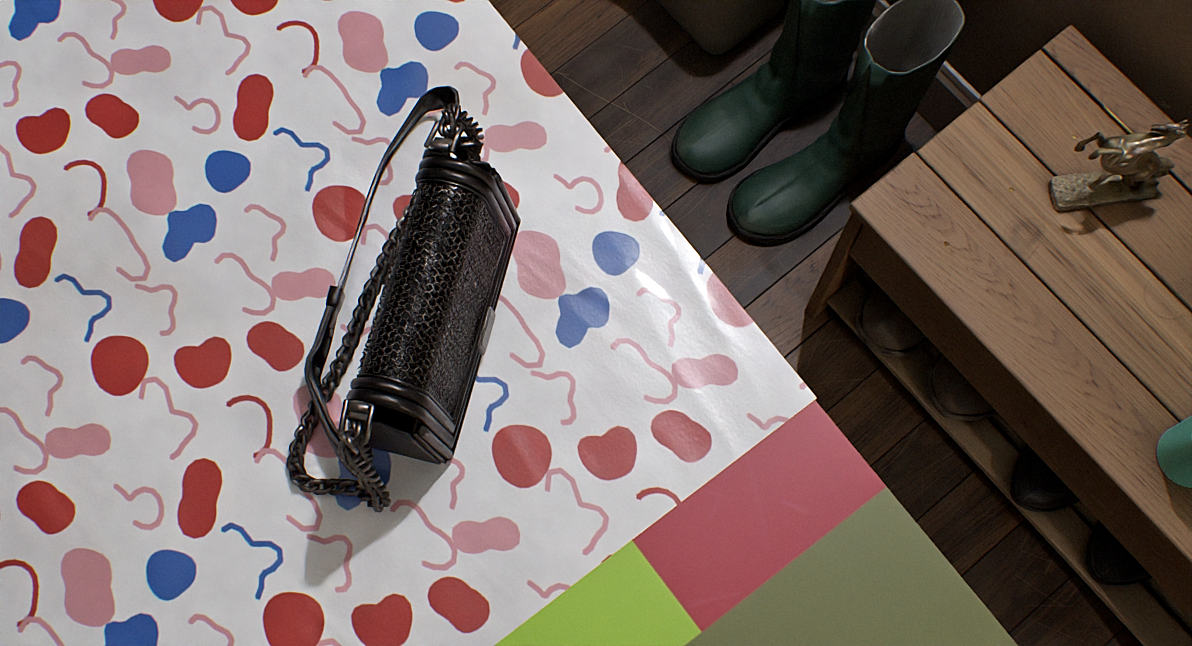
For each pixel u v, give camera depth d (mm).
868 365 1780
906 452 1745
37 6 1069
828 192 1788
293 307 992
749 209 1790
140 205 1018
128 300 996
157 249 1007
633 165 1870
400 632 922
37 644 925
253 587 933
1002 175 1375
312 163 1025
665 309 985
